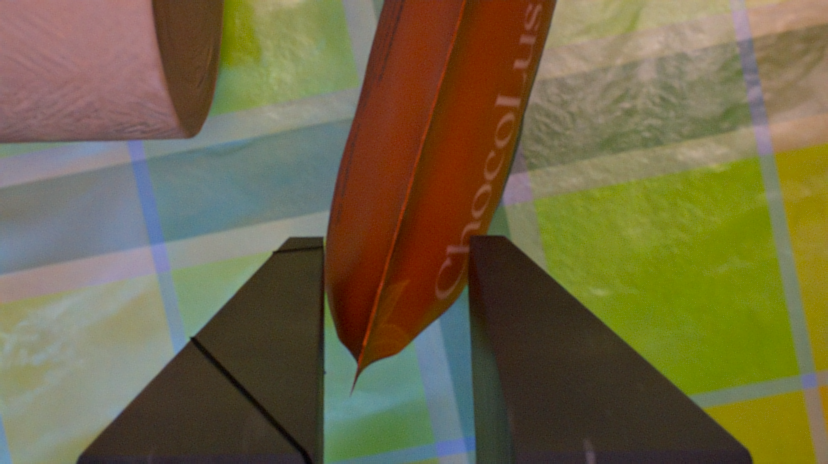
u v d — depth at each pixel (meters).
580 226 0.490
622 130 0.486
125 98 0.406
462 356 0.495
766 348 0.490
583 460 0.230
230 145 0.492
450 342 0.495
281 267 0.300
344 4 0.486
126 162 0.494
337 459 0.500
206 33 0.453
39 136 0.424
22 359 0.501
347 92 0.489
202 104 0.446
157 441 0.233
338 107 0.489
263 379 0.253
